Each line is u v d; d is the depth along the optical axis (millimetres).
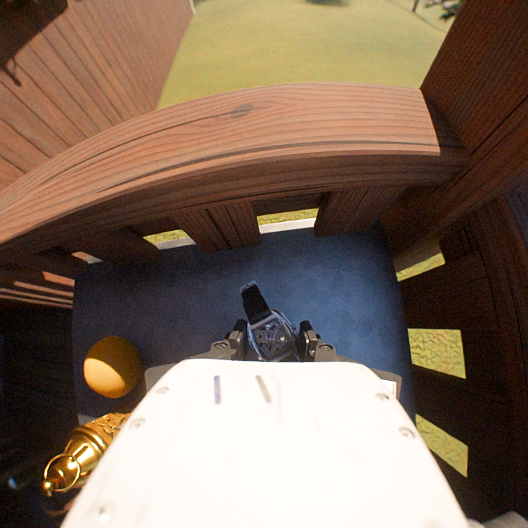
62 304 539
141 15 1141
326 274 224
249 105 124
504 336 93
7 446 813
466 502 88
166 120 129
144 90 1399
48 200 124
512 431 71
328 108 117
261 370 83
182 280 238
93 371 151
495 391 99
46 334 1079
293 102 121
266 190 133
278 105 121
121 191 113
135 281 244
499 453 76
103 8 702
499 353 109
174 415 52
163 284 239
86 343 226
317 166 113
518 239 82
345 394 62
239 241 223
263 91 128
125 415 167
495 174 83
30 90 451
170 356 214
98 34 736
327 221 198
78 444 107
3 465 755
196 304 228
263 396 63
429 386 183
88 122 828
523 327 78
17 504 568
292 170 115
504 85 56
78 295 247
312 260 230
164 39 1688
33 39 387
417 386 207
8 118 395
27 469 605
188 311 227
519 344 80
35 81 461
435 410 165
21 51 361
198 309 227
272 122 116
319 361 102
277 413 54
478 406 109
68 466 87
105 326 230
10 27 289
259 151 110
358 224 212
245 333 157
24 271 228
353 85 125
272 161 108
